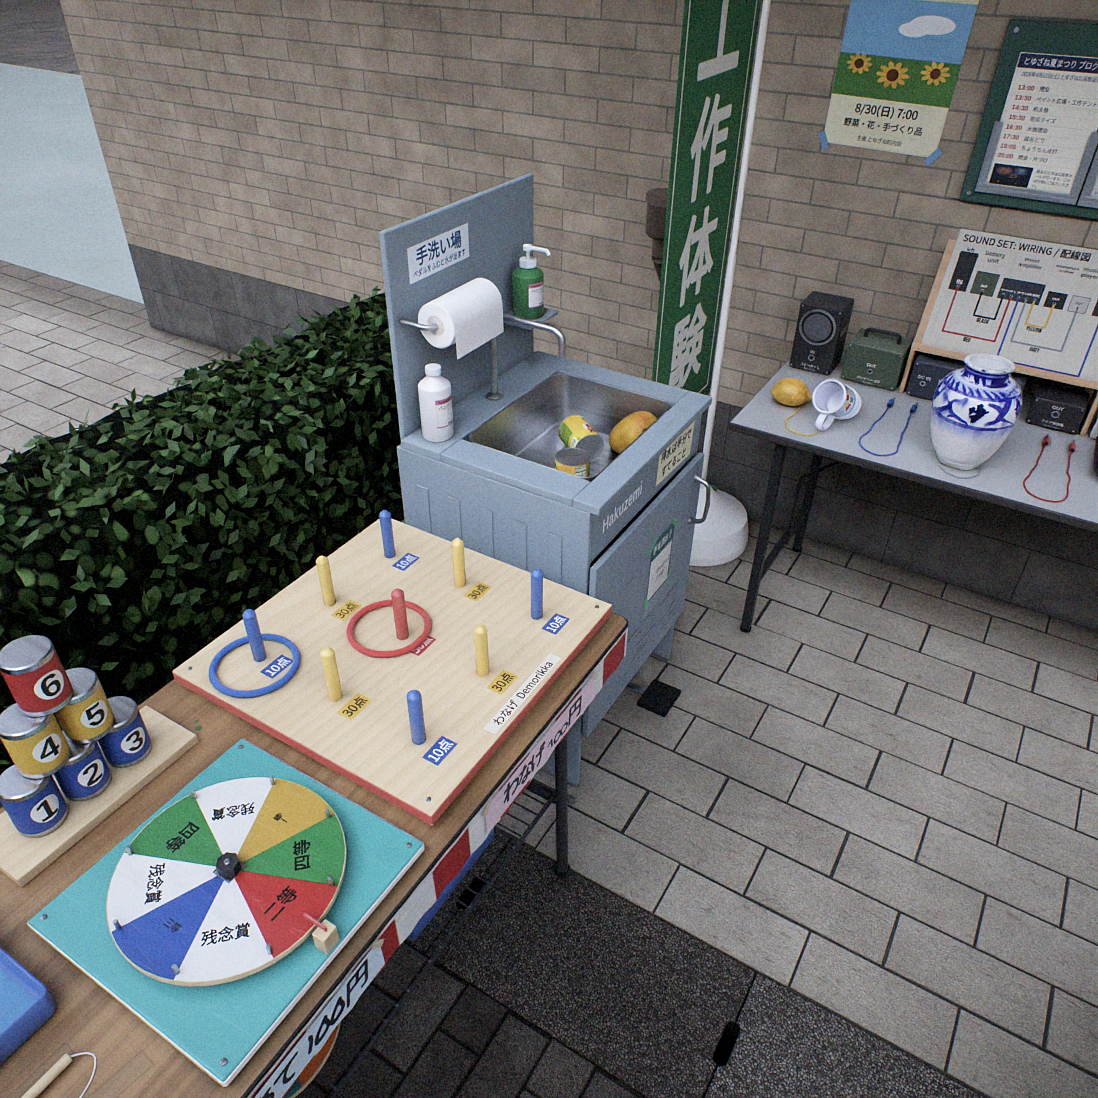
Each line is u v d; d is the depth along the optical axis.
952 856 2.033
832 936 1.873
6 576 1.462
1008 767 2.243
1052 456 2.125
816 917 1.907
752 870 1.998
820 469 2.510
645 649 2.232
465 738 1.340
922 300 2.445
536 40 2.645
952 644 2.612
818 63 2.281
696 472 2.117
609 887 1.961
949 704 2.417
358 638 1.518
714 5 1.861
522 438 2.075
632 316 2.957
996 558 2.715
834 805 2.144
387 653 1.473
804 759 2.257
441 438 1.847
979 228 2.281
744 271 2.671
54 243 5.502
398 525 1.791
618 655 1.621
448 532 1.933
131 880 1.135
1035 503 1.958
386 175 3.197
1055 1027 1.727
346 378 2.051
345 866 1.162
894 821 2.108
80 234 5.651
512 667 1.464
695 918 1.903
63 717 1.209
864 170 2.353
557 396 2.153
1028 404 2.343
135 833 1.220
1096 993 1.782
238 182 3.613
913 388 2.357
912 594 2.799
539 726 1.418
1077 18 1.968
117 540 1.591
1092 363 2.140
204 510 1.700
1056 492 1.995
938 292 2.284
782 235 2.556
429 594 1.615
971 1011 1.753
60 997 1.065
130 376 4.006
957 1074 1.656
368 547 1.730
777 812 2.126
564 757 1.710
